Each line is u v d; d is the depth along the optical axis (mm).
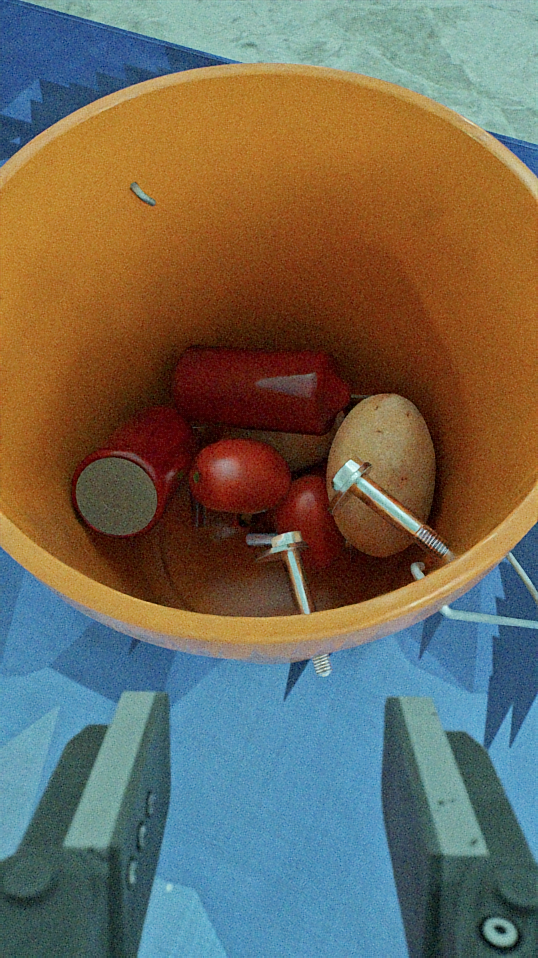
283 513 478
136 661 516
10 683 512
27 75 734
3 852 472
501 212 335
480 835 89
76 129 335
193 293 454
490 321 370
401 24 754
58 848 85
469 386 404
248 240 429
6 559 546
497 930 74
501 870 83
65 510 389
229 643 247
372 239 408
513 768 486
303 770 488
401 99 336
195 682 510
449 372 422
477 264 364
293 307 475
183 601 527
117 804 94
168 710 123
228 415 460
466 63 732
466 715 499
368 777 485
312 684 508
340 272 439
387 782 120
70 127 333
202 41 750
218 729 498
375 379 496
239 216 414
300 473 561
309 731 497
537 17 755
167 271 430
